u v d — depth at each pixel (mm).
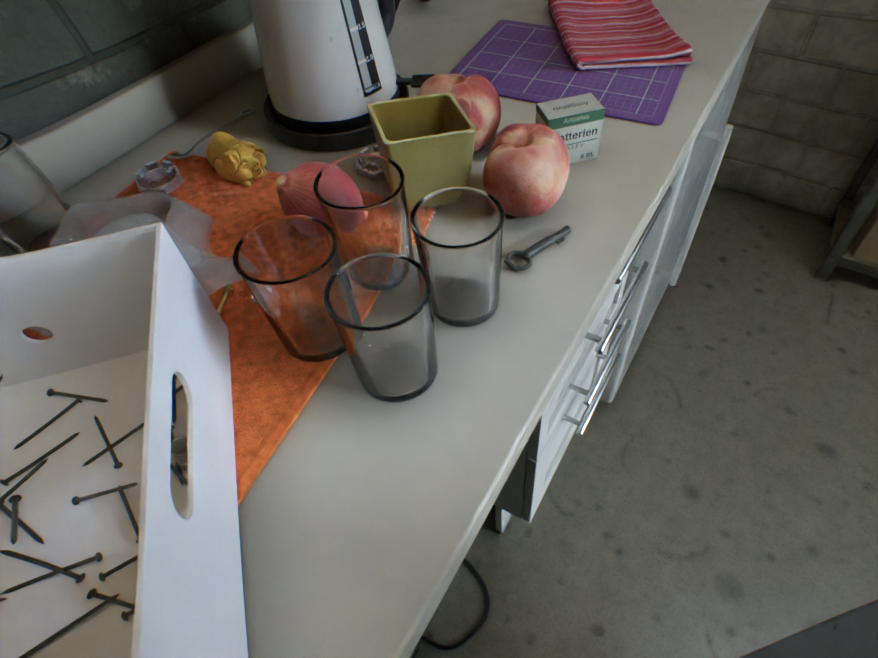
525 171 497
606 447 1375
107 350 442
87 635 321
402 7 907
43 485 381
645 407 1445
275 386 434
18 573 345
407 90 687
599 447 1375
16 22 547
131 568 344
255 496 381
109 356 447
